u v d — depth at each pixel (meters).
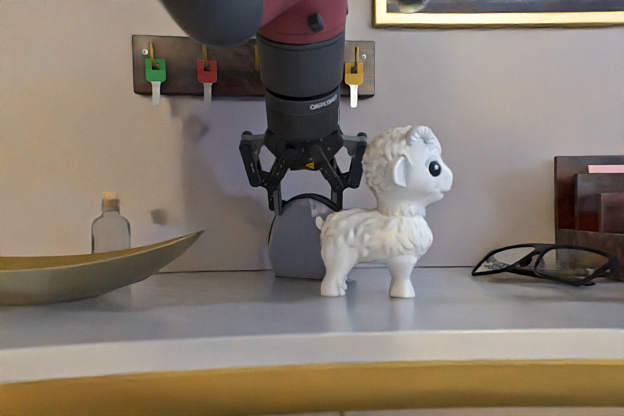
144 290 0.582
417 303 0.487
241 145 0.599
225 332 0.385
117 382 0.412
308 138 0.561
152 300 0.520
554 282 0.616
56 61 0.712
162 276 0.691
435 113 0.756
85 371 0.364
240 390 0.420
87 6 0.715
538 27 0.769
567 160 0.756
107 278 0.510
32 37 0.709
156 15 0.722
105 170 0.717
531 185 0.769
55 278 0.487
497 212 0.765
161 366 0.368
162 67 0.690
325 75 0.521
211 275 0.691
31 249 0.710
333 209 0.632
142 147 0.721
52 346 0.363
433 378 0.434
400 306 0.473
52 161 0.711
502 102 0.765
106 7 0.717
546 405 0.442
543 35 0.769
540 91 0.769
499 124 0.764
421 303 0.487
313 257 0.631
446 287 0.577
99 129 0.716
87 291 0.514
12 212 0.708
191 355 0.369
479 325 0.402
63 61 0.712
